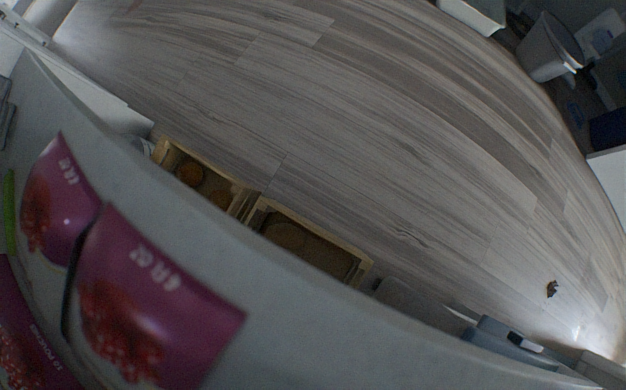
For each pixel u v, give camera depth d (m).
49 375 0.058
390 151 0.637
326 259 0.583
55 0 0.885
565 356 0.547
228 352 0.084
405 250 0.616
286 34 0.672
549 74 0.558
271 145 0.643
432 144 0.637
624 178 0.429
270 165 0.639
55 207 0.073
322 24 0.674
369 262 0.457
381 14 0.676
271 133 0.645
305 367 0.084
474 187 0.626
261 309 0.086
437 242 0.616
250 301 0.086
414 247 0.616
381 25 0.672
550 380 0.077
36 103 0.100
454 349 0.086
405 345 0.084
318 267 0.582
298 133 0.644
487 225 0.616
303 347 0.084
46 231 0.067
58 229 0.071
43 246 0.066
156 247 0.087
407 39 0.666
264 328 0.085
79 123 0.095
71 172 0.089
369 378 0.083
